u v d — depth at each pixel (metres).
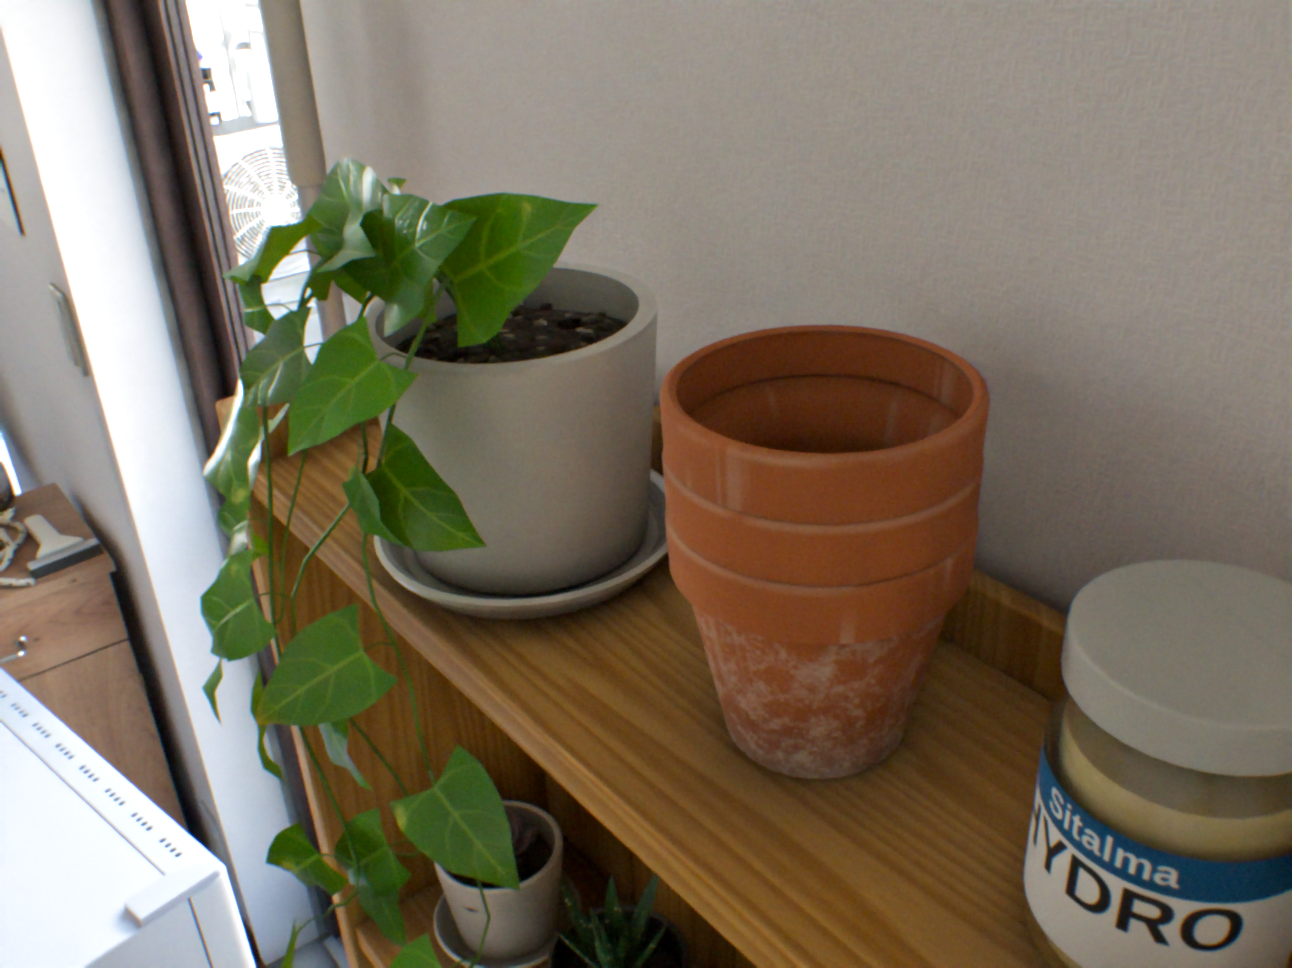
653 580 0.508
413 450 0.399
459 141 0.679
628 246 0.585
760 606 0.354
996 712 0.427
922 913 0.352
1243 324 0.353
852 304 0.479
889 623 0.353
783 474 0.330
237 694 2.029
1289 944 0.305
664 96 0.527
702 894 0.372
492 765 0.792
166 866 1.407
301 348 0.416
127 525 1.874
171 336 1.749
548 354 0.476
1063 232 0.392
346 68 0.761
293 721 0.433
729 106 0.497
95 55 1.557
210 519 1.888
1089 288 0.391
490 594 0.492
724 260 0.532
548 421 0.447
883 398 0.402
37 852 1.431
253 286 0.456
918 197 0.435
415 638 0.499
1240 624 0.297
